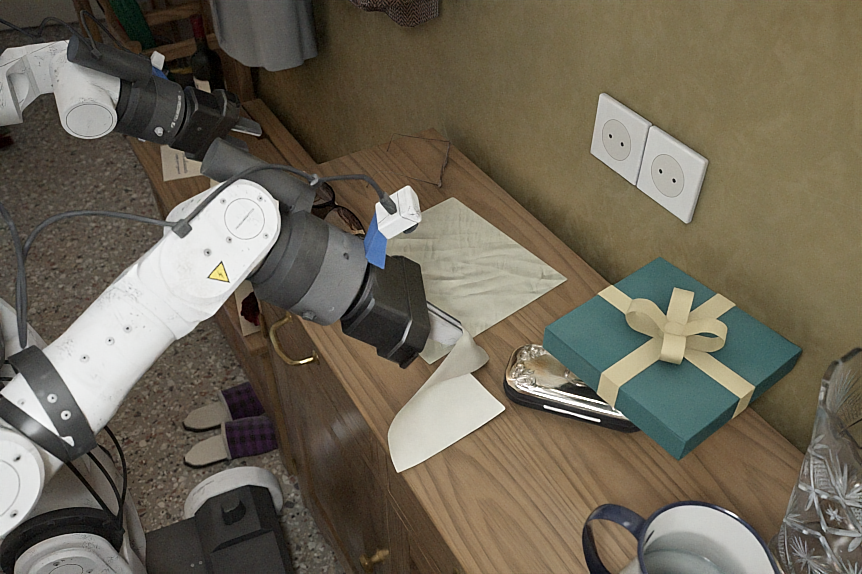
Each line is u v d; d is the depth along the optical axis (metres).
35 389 0.537
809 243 0.739
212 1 1.601
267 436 1.822
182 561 1.465
